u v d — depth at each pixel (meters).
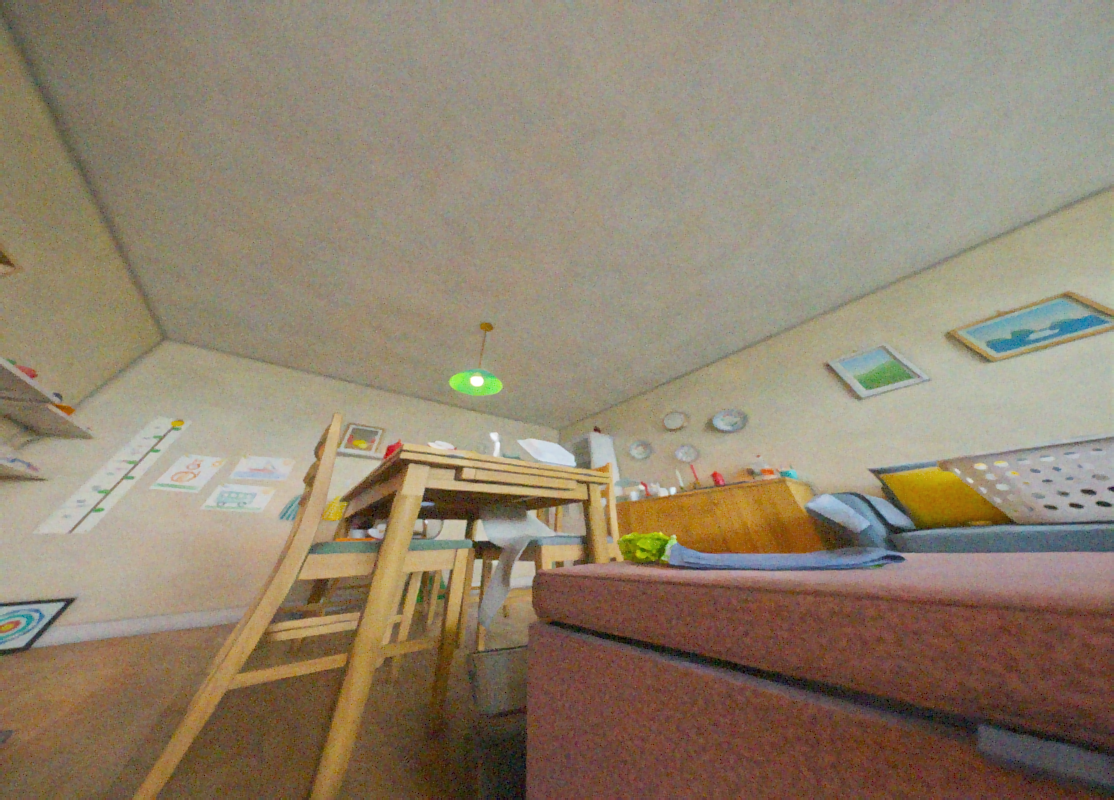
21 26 0.911
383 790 0.466
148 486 1.779
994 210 1.539
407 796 0.453
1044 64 1.059
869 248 1.720
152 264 1.660
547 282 1.866
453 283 1.849
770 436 2.157
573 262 1.739
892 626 0.143
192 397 2.125
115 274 1.617
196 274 1.729
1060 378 1.350
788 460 2.016
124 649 1.254
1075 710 0.106
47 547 1.482
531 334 2.320
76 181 1.257
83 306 1.540
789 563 0.242
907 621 0.140
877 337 1.914
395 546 0.675
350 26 0.932
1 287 1.197
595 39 0.972
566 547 1.037
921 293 1.835
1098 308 1.338
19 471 1.423
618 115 1.147
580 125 1.171
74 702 0.796
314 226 1.498
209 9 0.894
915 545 0.921
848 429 1.842
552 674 0.274
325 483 0.742
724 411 2.471
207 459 1.991
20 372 1.155
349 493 1.331
